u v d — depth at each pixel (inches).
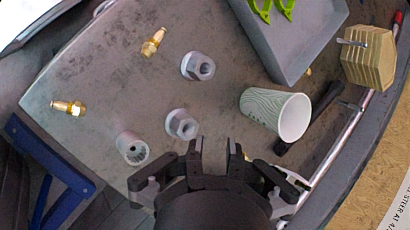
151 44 13.89
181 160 9.46
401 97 28.84
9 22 14.52
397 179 23.24
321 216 26.11
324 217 26.29
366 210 23.64
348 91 27.35
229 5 16.51
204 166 19.29
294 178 21.77
